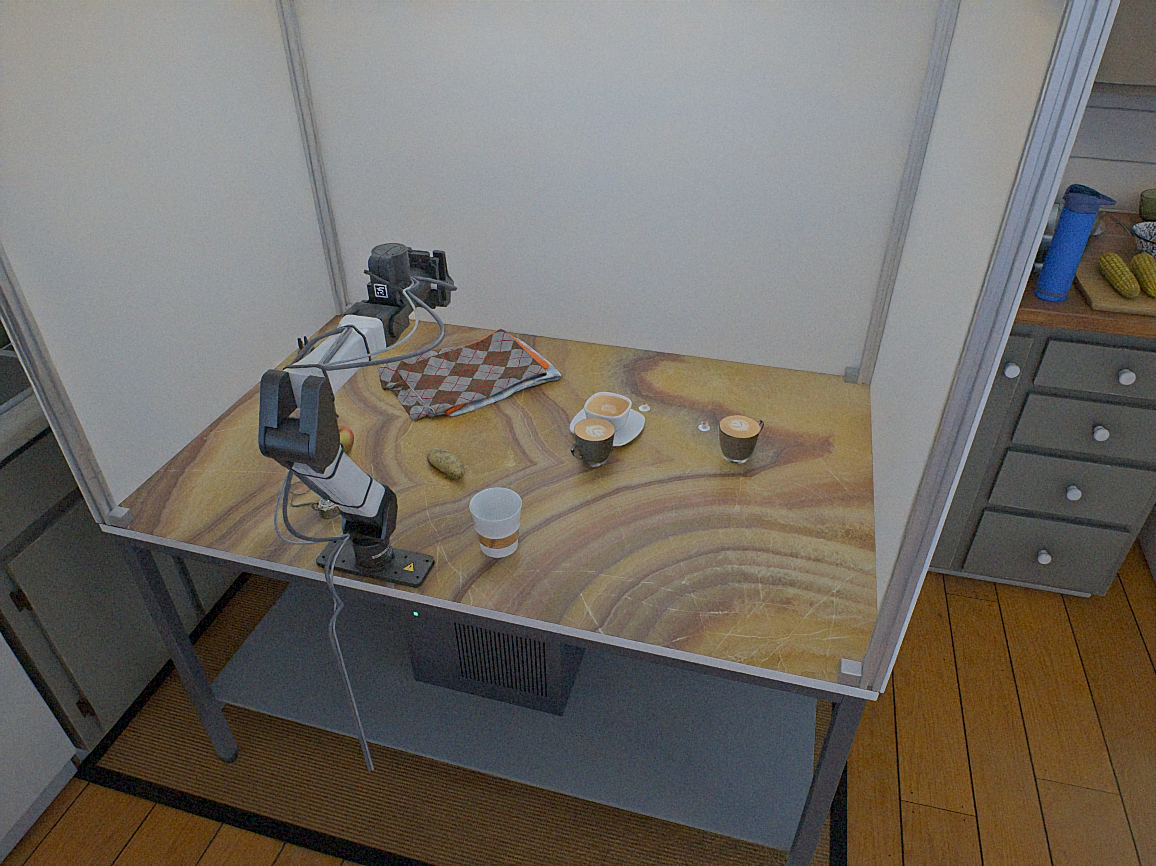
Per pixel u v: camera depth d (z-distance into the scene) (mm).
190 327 1630
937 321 1167
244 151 1703
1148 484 2017
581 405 1789
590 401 1690
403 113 1816
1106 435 1940
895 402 1440
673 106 1646
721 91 1604
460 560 1388
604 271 1903
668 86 1626
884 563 1291
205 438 1694
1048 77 679
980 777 1895
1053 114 695
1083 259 2011
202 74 1548
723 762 1687
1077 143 2231
